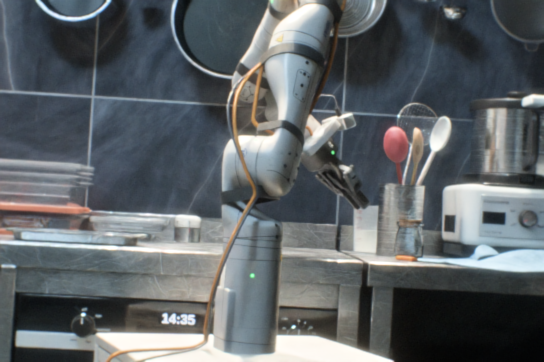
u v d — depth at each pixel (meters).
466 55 2.664
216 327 1.676
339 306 2.045
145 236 2.185
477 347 2.646
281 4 1.914
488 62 2.666
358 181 2.117
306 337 1.892
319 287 2.051
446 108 2.658
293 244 2.613
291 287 2.048
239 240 1.642
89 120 2.619
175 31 2.516
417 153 2.337
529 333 2.652
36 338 2.018
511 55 2.669
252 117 1.691
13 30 2.617
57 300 2.023
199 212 2.625
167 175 2.624
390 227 2.376
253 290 1.636
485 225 2.363
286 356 1.632
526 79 2.669
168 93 2.629
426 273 2.052
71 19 2.496
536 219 2.349
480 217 2.363
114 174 2.618
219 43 2.556
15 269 2.021
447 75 2.661
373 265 2.048
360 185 2.121
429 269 2.053
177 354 1.585
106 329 2.026
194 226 2.532
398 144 2.350
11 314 2.018
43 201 2.609
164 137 2.626
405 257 2.204
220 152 2.631
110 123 2.621
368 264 2.050
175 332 2.031
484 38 2.668
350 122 2.114
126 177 2.619
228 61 2.550
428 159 2.431
